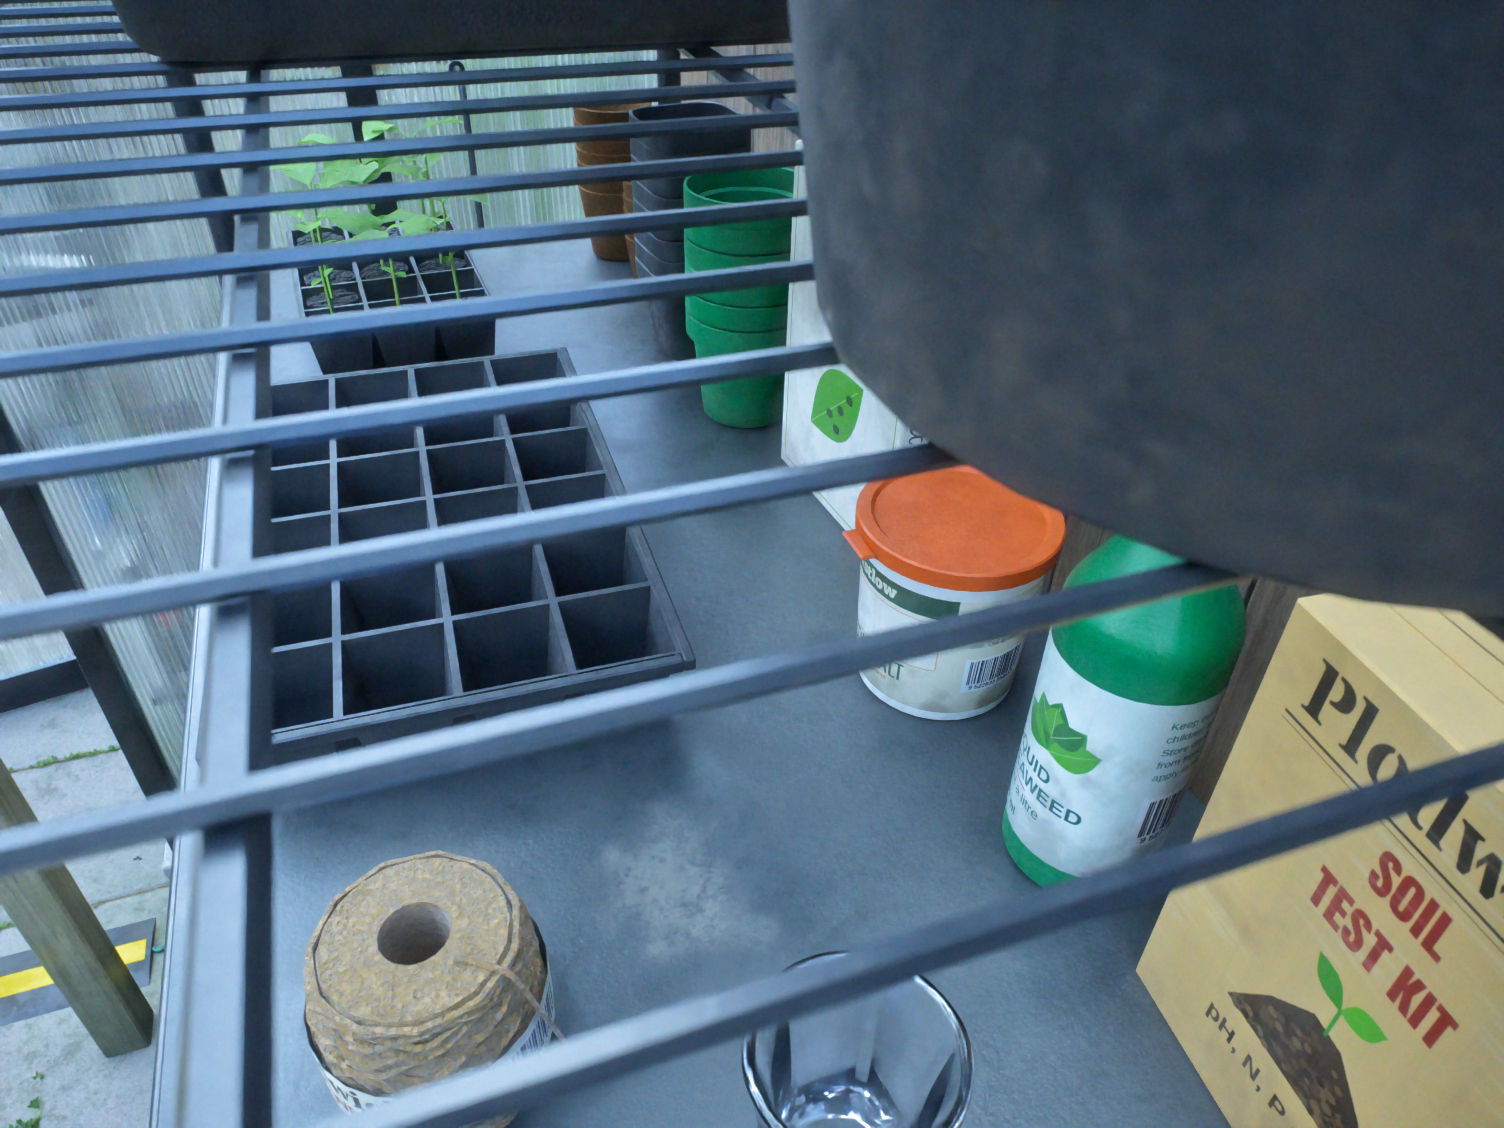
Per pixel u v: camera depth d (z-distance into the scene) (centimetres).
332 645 51.1
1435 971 28.4
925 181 9.2
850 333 11.8
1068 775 42.2
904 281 10.1
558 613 53.5
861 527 51.0
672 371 12.7
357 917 35.2
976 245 9.1
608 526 10.4
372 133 93.4
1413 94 6.4
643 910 45.5
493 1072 5.8
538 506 63.8
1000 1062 40.4
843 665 8.7
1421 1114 29.6
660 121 21.6
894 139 9.3
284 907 45.2
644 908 45.5
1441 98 6.4
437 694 54.4
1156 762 40.3
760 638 59.9
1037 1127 38.5
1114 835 43.0
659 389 12.8
